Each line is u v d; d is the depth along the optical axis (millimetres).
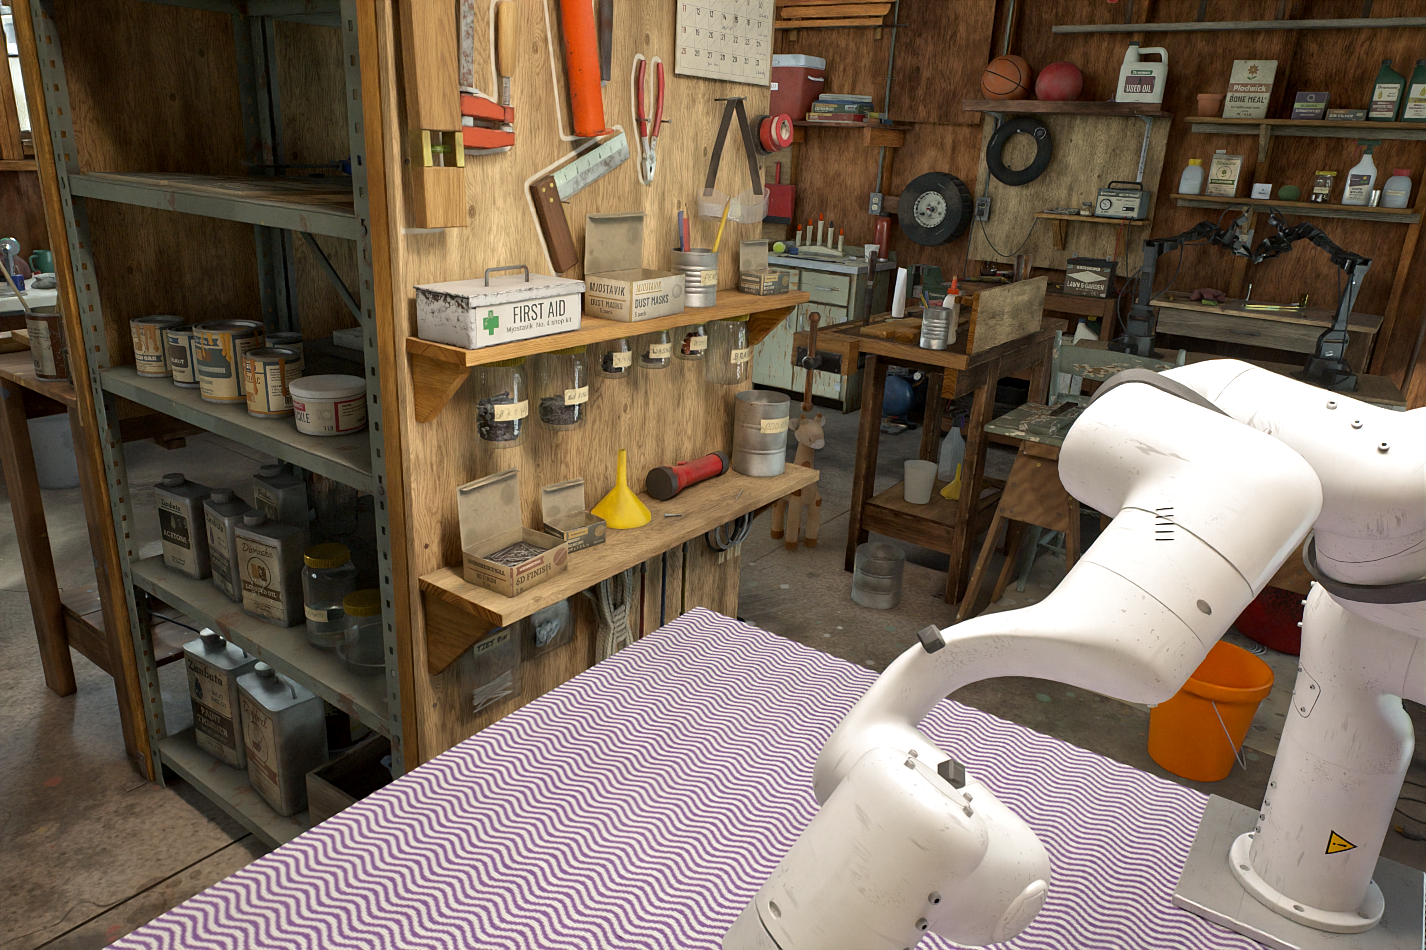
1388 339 4136
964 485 3019
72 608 2353
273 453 1500
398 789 998
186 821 2011
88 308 1767
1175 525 534
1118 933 860
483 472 1380
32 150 4172
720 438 1851
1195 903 883
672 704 1173
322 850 910
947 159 5166
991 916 497
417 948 807
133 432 1990
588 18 1271
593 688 1199
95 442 1871
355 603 1575
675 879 896
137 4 1791
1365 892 873
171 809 2043
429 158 1131
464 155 1229
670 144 1540
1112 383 626
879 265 5221
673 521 1565
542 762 1053
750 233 1774
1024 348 3103
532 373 1413
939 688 588
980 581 2887
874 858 455
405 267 1197
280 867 886
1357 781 825
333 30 2102
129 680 2051
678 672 1245
